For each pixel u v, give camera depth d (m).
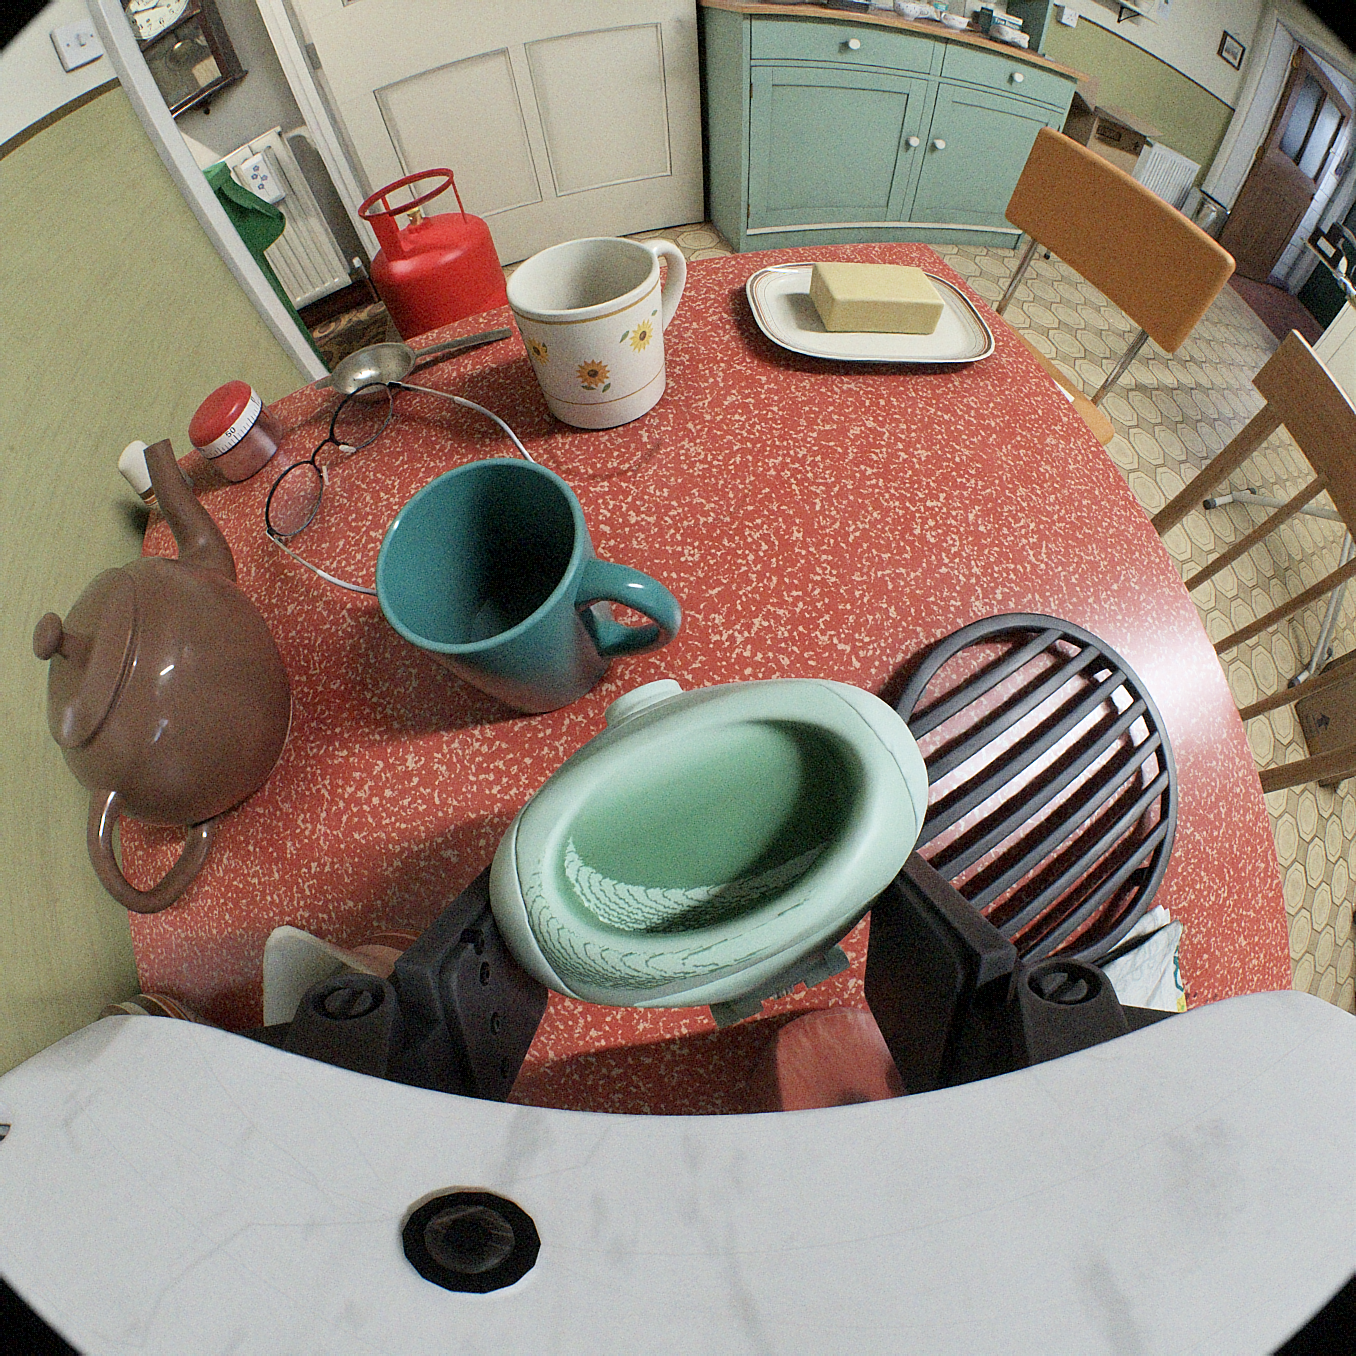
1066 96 0.844
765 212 1.354
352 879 0.240
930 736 0.250
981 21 0.782
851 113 1.030
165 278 0.354
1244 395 1.323
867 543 0.285
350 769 0.259
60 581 0.249
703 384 0.328
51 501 0.237
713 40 0.890
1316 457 0.246
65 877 0.202
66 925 0.187
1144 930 0.198
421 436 0.330
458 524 0.226
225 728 0.195
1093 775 0.237
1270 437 1.249
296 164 0.962
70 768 0.153
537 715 0.264
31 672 0.212
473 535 0.238
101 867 0.144
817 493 0.297
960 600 0.272
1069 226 0.521
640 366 0.281
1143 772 0.234
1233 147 0.898
